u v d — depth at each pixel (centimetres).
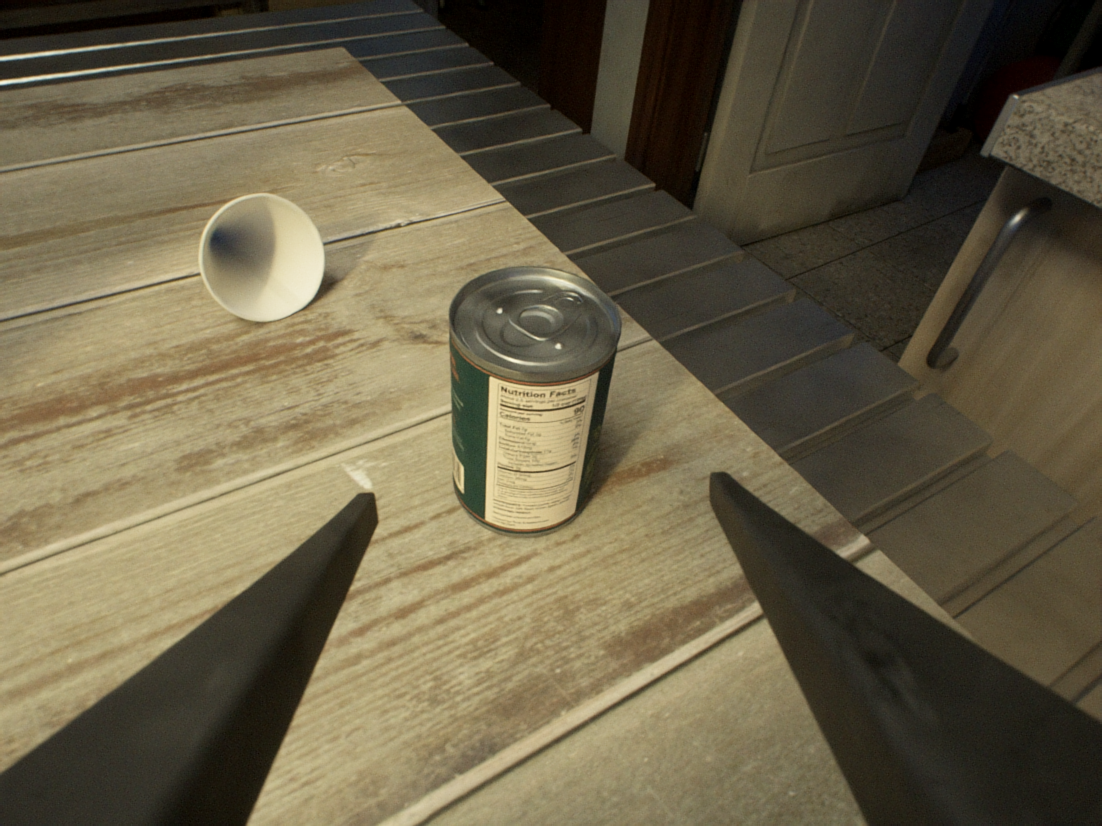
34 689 27.7
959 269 55.7
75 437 36.1
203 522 33.4
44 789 8.0
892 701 8.6
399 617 30.9
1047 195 49.0
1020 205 50.6
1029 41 237.8
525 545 33.9
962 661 9.3
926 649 9.6
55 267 45.0
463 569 32.8
